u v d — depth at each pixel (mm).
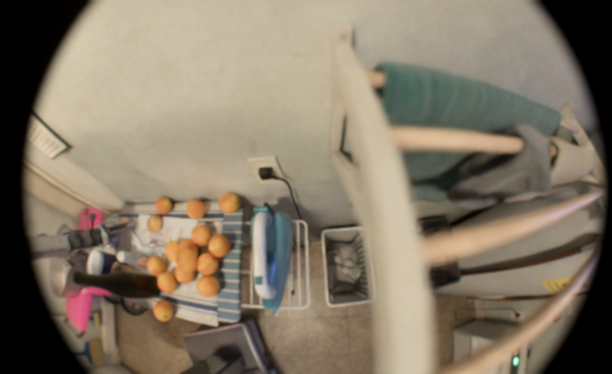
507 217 526
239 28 159
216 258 471
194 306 428
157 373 810
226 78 220
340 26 154
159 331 1018
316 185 535
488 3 98
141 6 94
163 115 254
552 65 120
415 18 147
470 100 155
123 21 97
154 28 126
